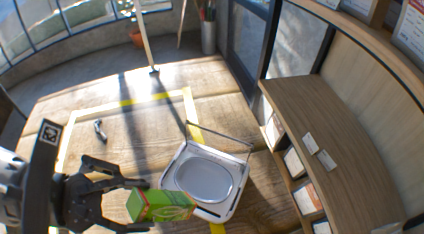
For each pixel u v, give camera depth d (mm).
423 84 102
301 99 582
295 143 478
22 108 1846
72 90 833
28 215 69
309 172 420
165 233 409
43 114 717
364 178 371
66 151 572
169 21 2734
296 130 495
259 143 593
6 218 74
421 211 183
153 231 411
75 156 559
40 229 71
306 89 619
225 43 2076
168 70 888
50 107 751
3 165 93
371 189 344
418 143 248
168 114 688
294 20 754
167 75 859
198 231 415
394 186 328
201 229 418
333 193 360
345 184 370
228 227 420
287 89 617
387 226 224
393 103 342
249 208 452
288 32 838
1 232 597
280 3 416
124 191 485
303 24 699
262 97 1385
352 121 510
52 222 118
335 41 538
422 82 105
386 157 384
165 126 650
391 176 353
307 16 651
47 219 82
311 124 508
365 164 399
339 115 530
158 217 214
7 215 76
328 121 514
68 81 2163
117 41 2752
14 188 73
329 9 243
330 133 482
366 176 373
